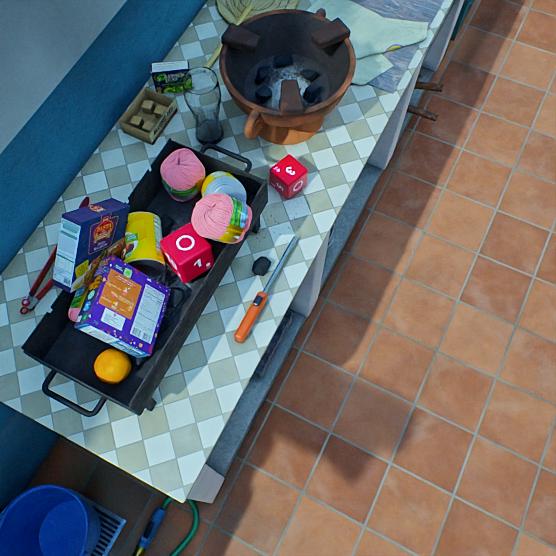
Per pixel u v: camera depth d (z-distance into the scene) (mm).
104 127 1305
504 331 1932
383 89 1361
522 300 1974
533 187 2149
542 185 2152
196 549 1686
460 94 2325
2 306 1162
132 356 1004
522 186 2152
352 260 2044
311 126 1302
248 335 1129
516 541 1683
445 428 1810
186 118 1340
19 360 1117
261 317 1144
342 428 1814
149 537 1669
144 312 980
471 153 2213
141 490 1752
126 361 977
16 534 1590
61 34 1056
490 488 1740
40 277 1163
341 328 1945
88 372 1016
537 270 2017
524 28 2453
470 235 2075
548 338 1920
